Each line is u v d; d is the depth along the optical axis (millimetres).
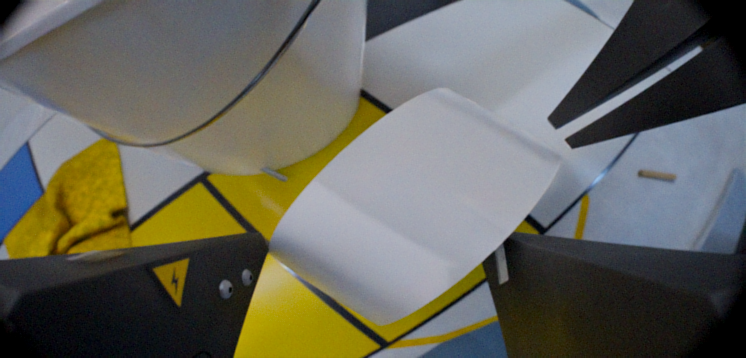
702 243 250
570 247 60
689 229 271
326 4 131
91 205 306
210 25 100
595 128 89
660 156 303
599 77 79
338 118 279
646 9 54
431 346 256
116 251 57
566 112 95
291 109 203
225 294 76
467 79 338
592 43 356
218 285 75
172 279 56
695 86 55
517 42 356
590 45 355
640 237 275
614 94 89
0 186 329
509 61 346
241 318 85
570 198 291
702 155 300
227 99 155
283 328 264
